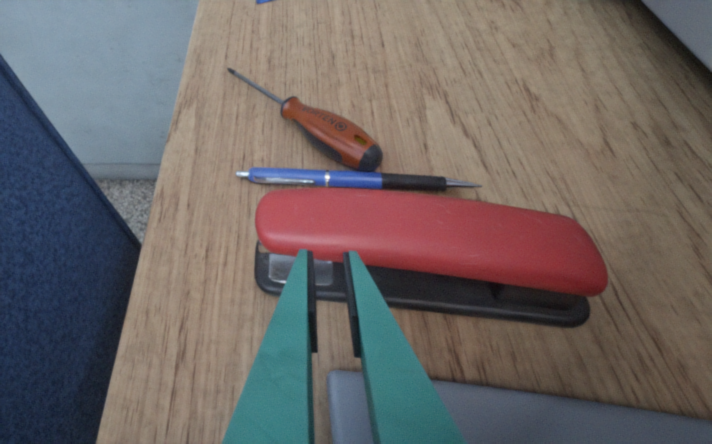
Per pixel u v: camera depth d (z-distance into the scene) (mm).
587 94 290
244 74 386
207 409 226
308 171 293
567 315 209
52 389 318
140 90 1023
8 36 984
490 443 181
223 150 336
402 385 109
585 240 197
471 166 276
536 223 203
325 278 245
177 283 275
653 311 210
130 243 419
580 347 207
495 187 264
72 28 931
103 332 369
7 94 291
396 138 303
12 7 923
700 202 235
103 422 234
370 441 190
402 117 314
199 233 294
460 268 196
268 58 392
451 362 214
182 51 917
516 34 338
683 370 196
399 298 230
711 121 261
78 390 339
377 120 318
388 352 119
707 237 225
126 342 259
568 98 291
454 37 352
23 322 297
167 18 865
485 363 210
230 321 252
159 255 291
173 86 993
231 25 438
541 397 187
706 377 193
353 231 209
